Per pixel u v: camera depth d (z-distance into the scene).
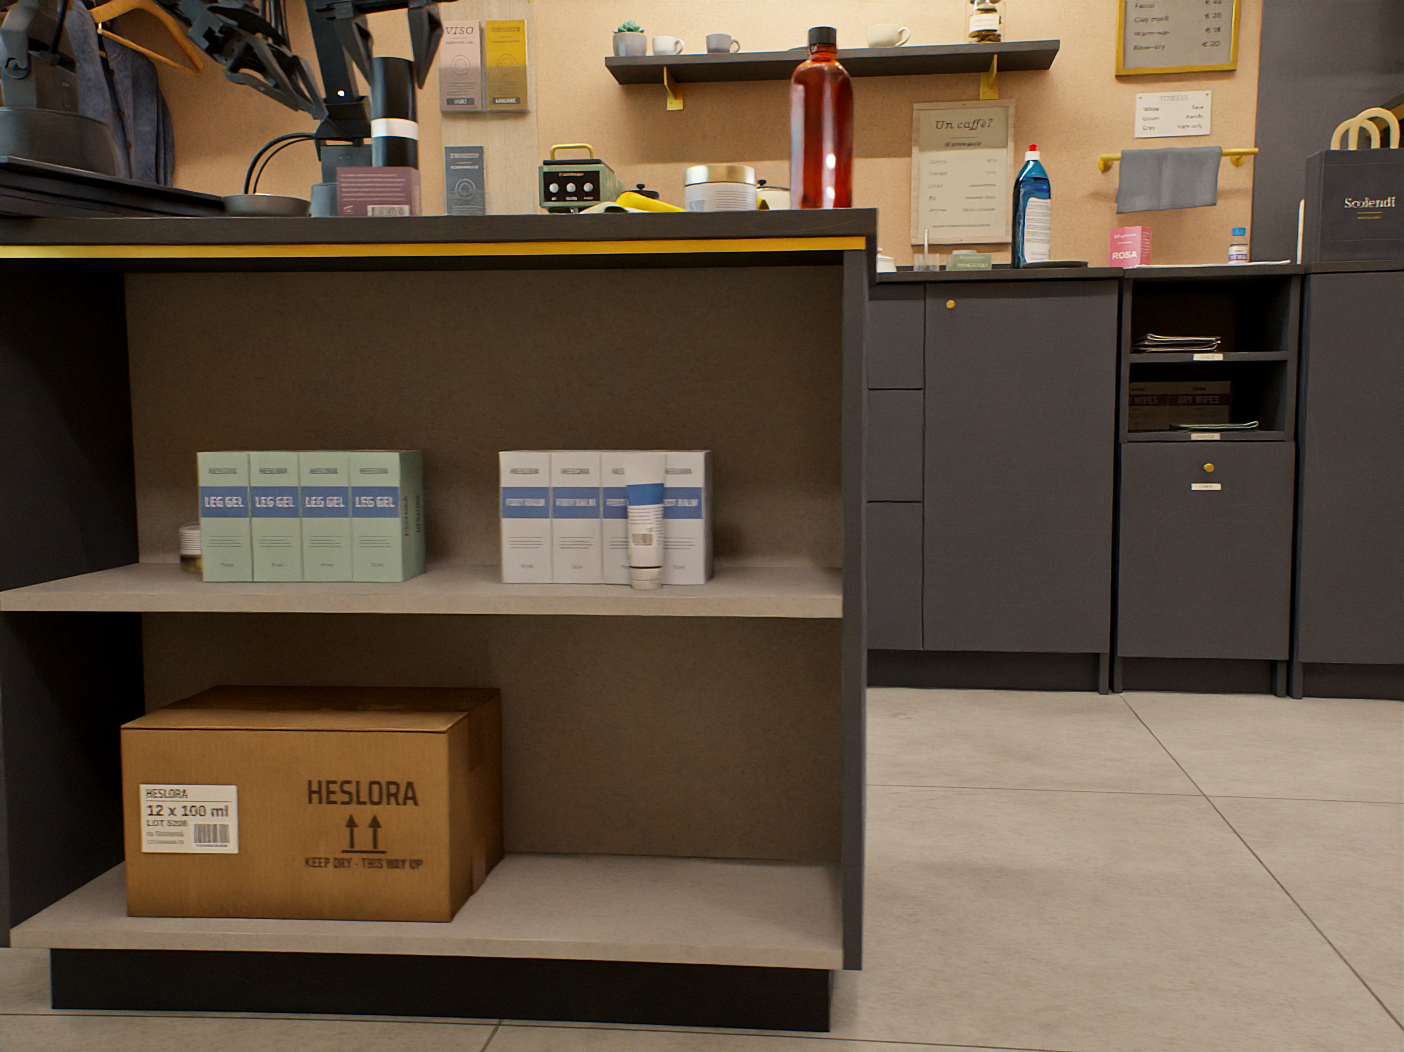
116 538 1.578
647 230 1.257
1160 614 2.900
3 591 1.379
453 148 3.396
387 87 1.448
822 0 3.301
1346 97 3.180
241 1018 1.417
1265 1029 1.383
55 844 1.474
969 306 2.865
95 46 3.174
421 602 1.331
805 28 3.311
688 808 1.581
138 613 1.624
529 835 1.605
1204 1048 1.341
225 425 1.597
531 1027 1.383
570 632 1.577
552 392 1.552
